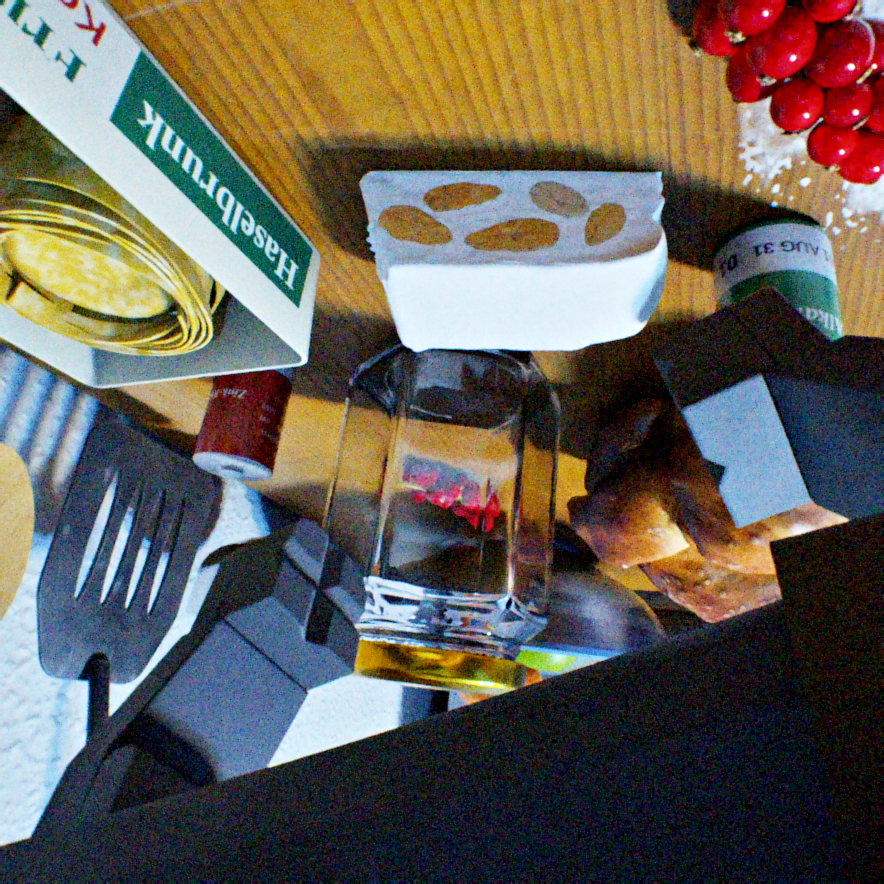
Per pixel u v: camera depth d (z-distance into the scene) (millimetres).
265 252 149
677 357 68
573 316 144
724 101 117
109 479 251
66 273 157
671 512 214
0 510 199
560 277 131
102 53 108
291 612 81
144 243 131
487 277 133
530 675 423
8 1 93
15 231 129
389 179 144
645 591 598
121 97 112
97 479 246
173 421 315
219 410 203
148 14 114
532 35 110
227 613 81
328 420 288
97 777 67
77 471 238
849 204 135
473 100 124
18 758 266
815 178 130
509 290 137
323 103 129
